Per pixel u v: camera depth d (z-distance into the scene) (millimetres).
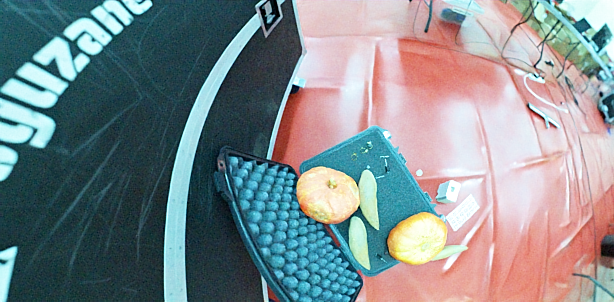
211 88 230
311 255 334
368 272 446
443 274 535
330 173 495
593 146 971
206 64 198
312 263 313
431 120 836
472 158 773
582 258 421
